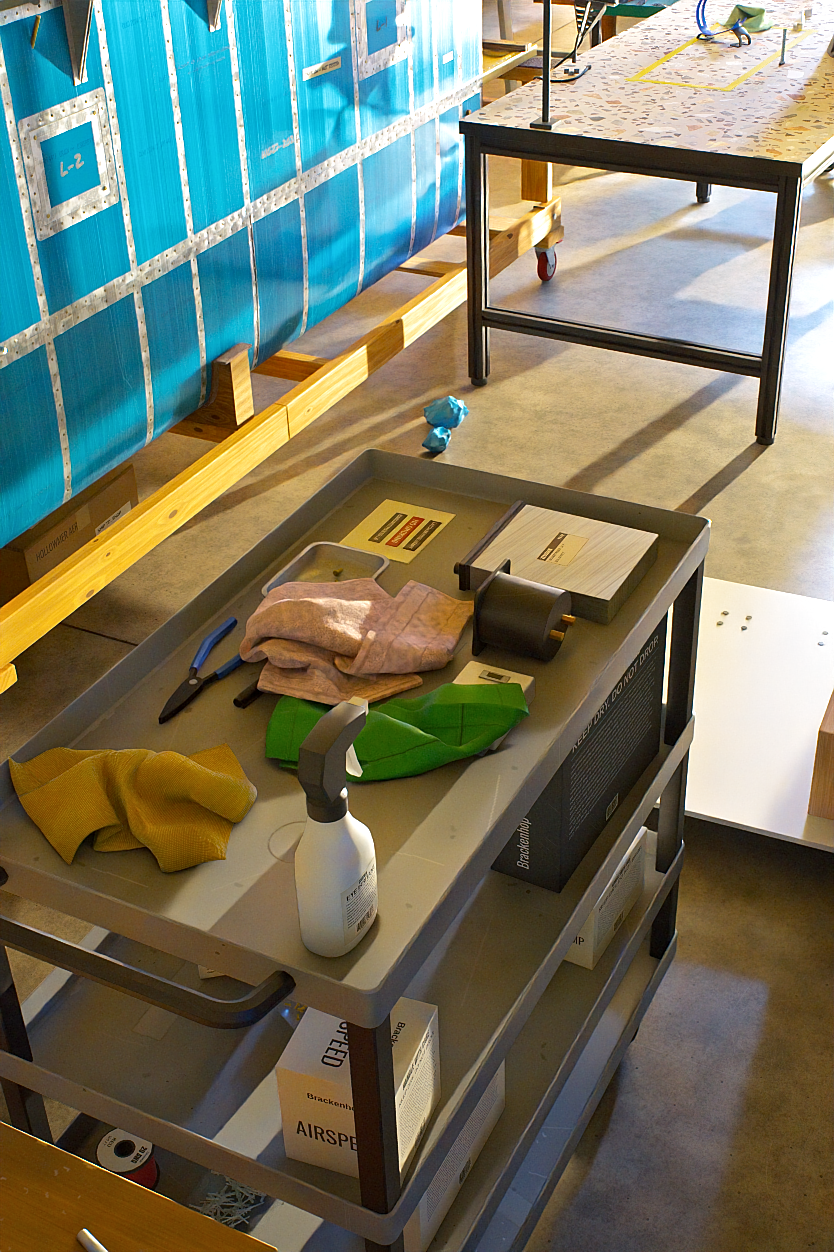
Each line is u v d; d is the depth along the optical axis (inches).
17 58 105.32
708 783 105.55
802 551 136.64
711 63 167.82
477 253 159.51
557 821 67.96
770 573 133.76
